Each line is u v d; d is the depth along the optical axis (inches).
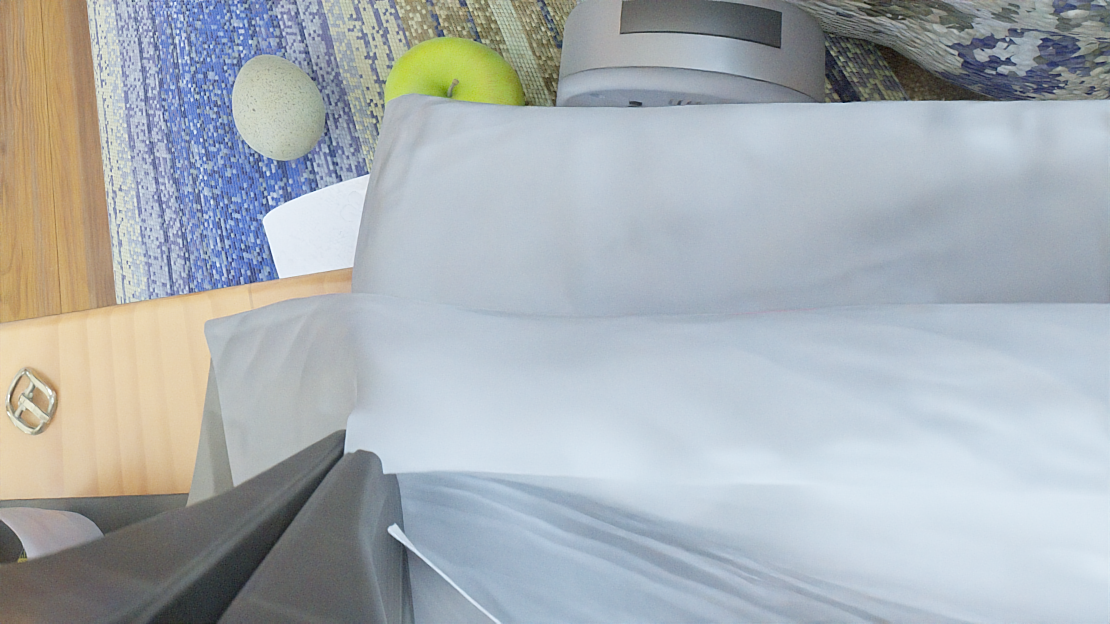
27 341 11.43
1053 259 5.76
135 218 21.66
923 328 3.90
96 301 42.11
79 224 44.55
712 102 12.15
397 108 9.91
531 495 5.15
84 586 2.38
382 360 4.33
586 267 7.26
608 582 5.28
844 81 14.66
